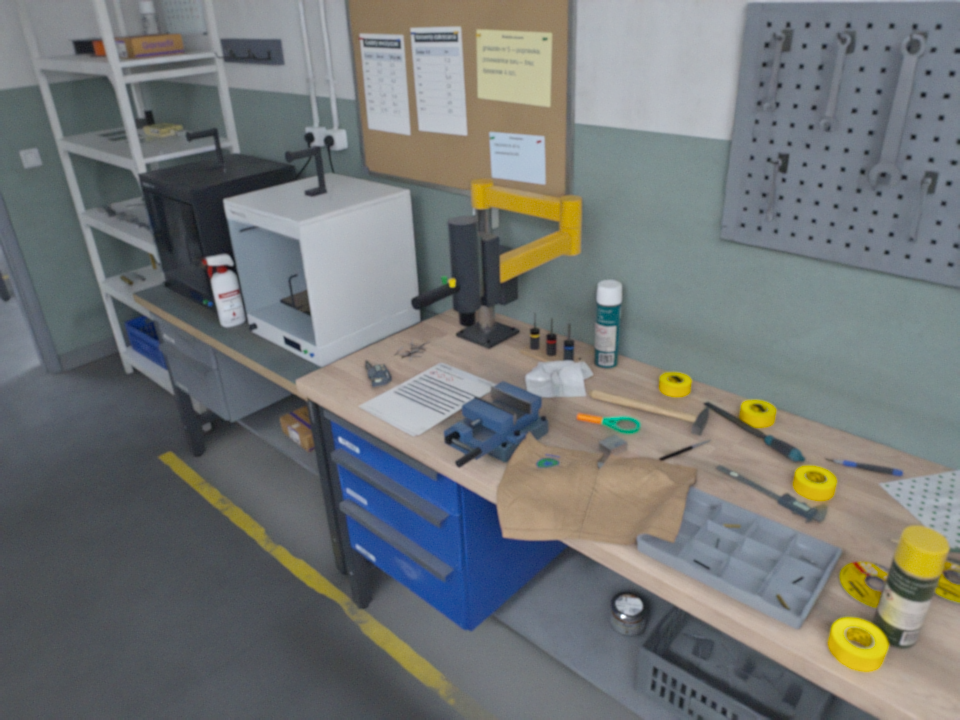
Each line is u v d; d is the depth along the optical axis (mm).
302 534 2690
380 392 1875
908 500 1404
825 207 1461
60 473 3101
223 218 2482
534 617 2041
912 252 1378
